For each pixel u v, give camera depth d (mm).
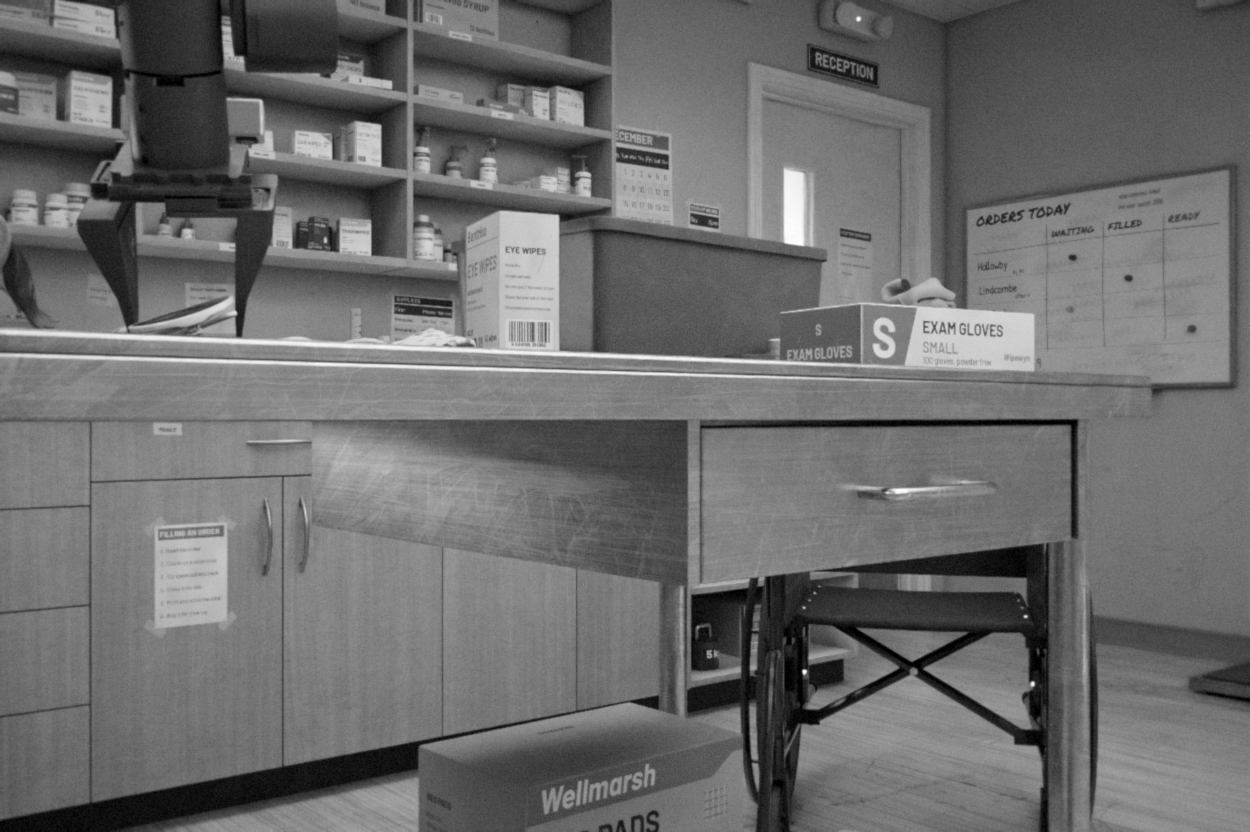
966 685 3838
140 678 2442
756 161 4397
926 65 5052
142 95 694
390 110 3339
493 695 2975
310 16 702
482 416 737
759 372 889
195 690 2512
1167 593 4375
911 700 3636
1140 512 4456
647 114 4087
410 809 2626
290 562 2645
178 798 2567
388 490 1215
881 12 4868
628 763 1387
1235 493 4187
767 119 4560
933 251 5077
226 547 2553
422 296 3541
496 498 1060
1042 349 4755
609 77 3719
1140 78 4459
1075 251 4646
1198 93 4290
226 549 2553
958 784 2803
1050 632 1259
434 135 3558
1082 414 1167
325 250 3164
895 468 1018
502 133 3638
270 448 2617
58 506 2346
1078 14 4654
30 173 2865
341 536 2721
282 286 3269
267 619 2611
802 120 4682
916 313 1173
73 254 2933
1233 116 4194
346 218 3263
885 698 3662
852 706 3562
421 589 2849
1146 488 4438
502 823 1322
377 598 2777
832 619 2197
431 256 3346
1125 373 4486
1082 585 1242
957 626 2141
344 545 2726
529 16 3773
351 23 3229
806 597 2540
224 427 2553
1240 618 4172
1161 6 4396
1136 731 3272
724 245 1397
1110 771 2903
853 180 4871
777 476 928
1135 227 4457
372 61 3424
